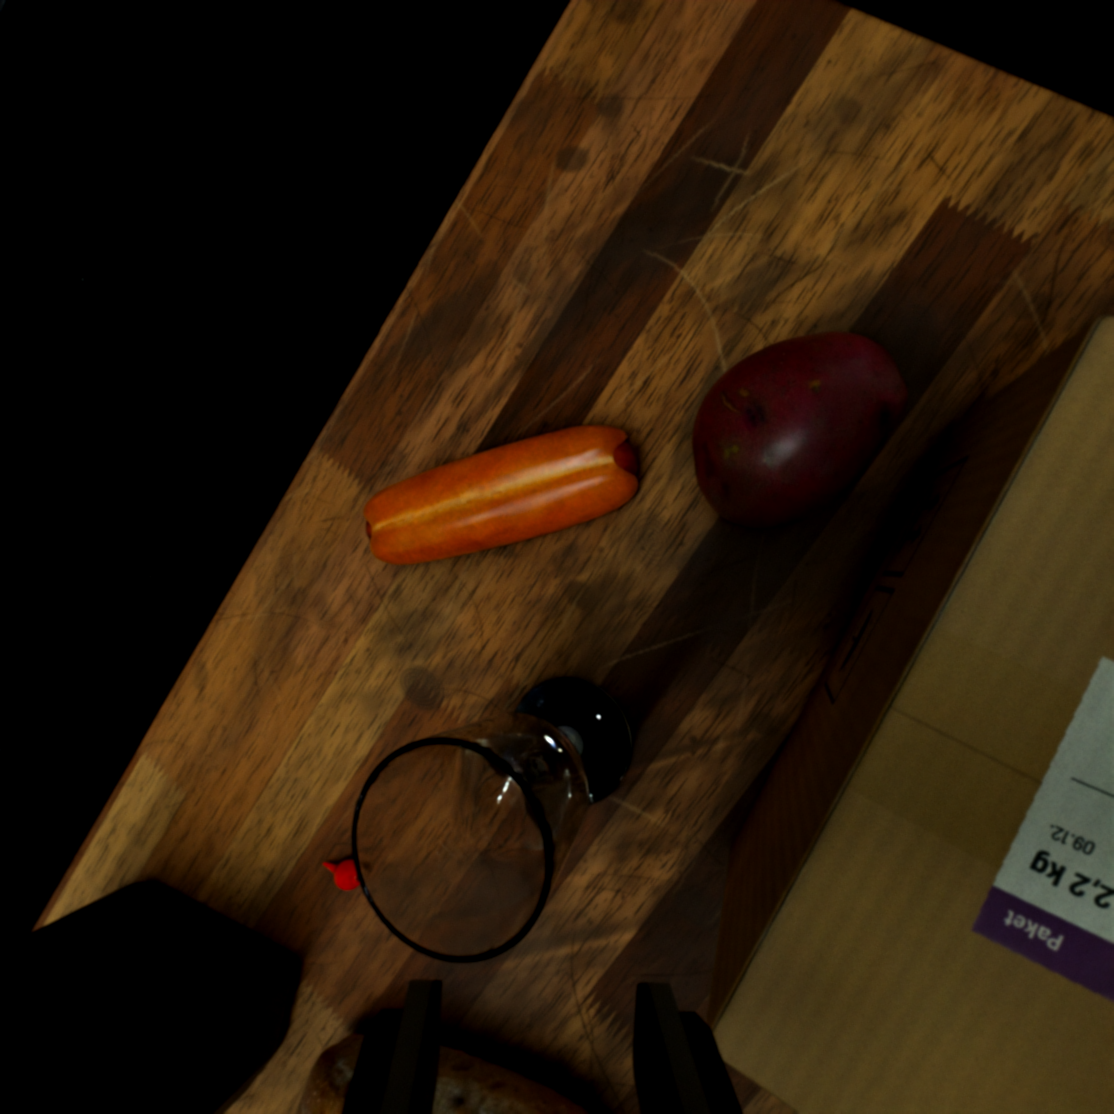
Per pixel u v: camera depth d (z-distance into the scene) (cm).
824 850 18.3
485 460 33.4
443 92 131.9
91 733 156.1
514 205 36.4
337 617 39.3
